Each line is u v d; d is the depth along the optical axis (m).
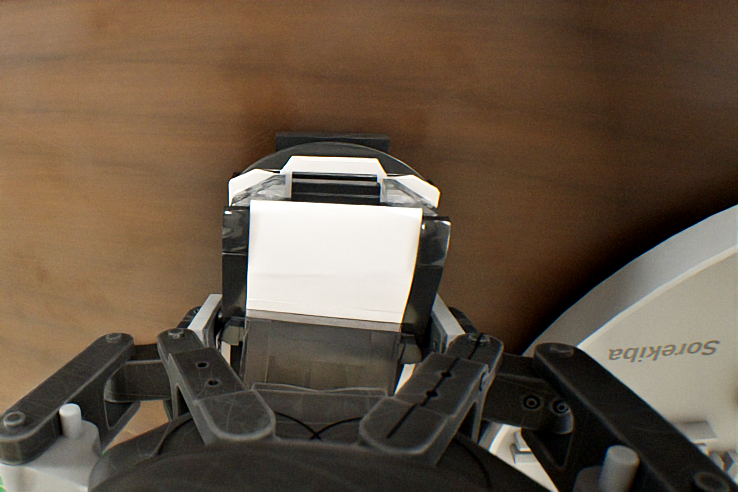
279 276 0.127
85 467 0.087
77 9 0.158
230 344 0.140
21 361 0.278
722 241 0.081
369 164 0.115
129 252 0.202
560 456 0.070
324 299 0.124
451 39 0.113
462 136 0.123
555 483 0.067
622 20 0.087
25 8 0.166
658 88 0.089
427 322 0.113
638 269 0.102
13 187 0.212
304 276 0.123
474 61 0.112
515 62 0.107
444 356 0.082
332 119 0.140
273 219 0.123
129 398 0.131
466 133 0.122
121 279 0.211
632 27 0.087
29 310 0.250
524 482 0.051
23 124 0.193
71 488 0.083
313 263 0.121
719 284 0.090
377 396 0.084
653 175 0.098
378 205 0.111
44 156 0.196
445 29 0.112
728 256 0.079
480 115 0.118
